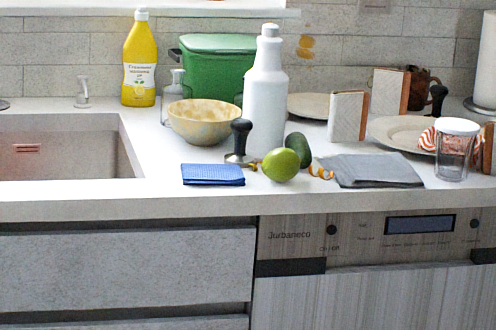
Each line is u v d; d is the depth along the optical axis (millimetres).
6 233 1722
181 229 1795
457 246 1944
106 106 2213
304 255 1866
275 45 1898
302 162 1880
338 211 1829
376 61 2416
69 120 2156
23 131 2141
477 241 1952
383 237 1895
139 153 1938
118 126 2185
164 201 1740
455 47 2455
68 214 1705
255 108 1924
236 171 1847
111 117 2177
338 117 2060
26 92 2235
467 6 2424
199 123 1941
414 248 1921
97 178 2215
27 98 2233
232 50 2111
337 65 2396
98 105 2216
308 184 1842
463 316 2008
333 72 2399
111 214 1724
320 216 1846
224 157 1915
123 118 2139
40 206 1687
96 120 2171
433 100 2247
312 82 2395
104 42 2240
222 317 1880
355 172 1882
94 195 1720
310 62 2376
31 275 1749
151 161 1900
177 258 1806
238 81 2152
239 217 1860
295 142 1927
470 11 2431
